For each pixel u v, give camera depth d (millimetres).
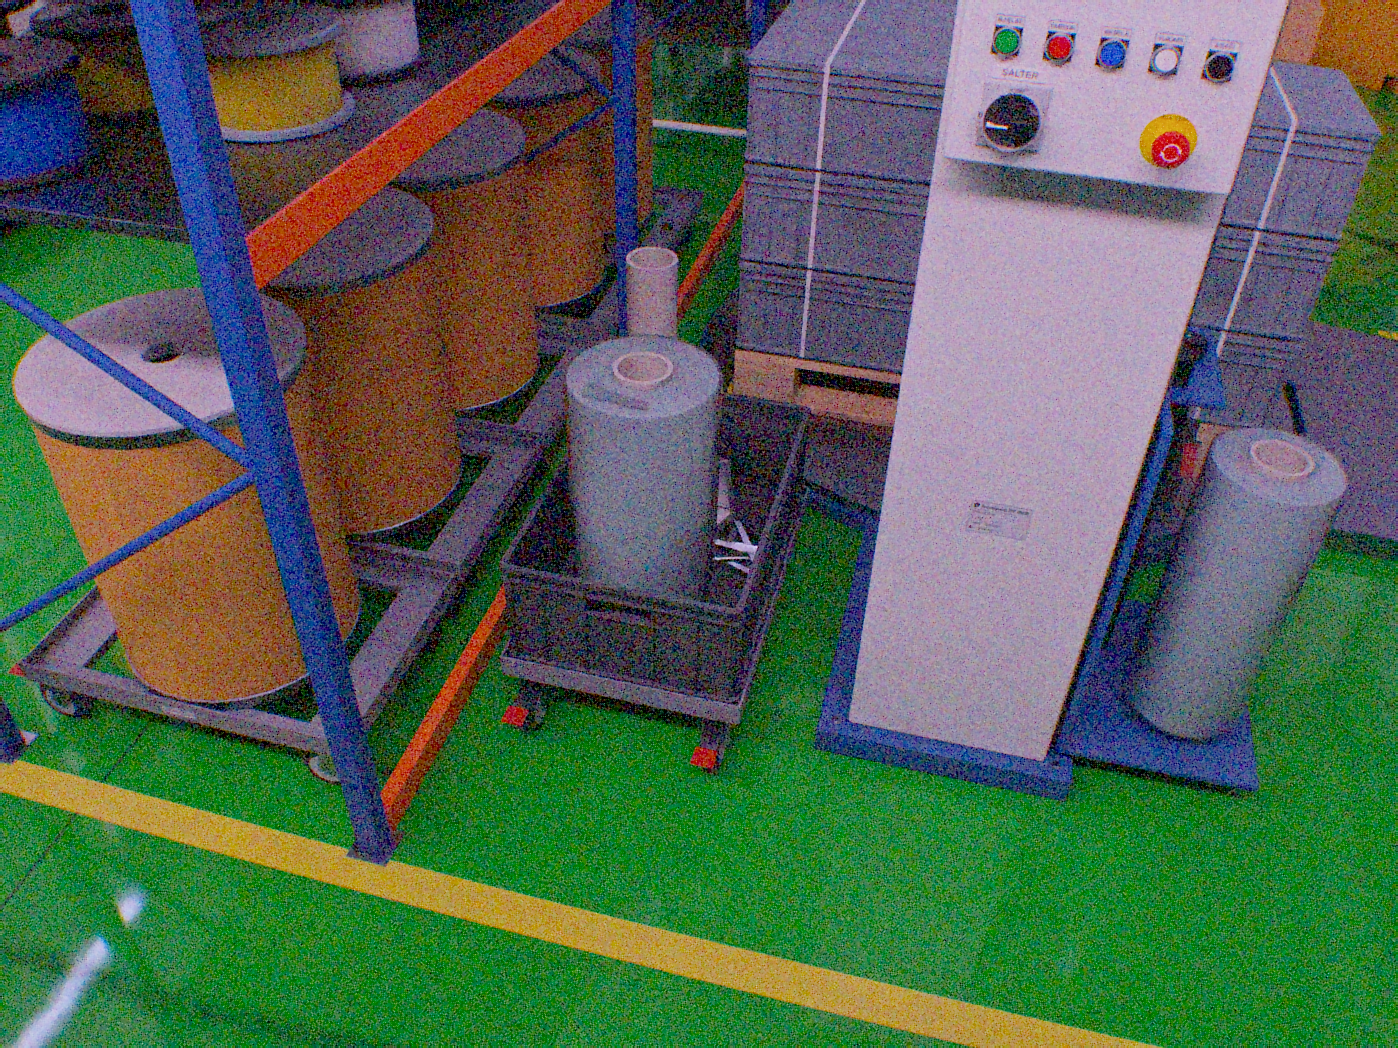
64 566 2343
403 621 2033
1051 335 1462
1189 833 1898
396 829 1864
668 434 1647
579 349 2775
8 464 2611
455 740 2018
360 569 2137
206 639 1760
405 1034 1599
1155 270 1375
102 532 1636
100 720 2026
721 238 3521
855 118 2287
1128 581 2002
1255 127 2102
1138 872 1837
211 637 1759
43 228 3587
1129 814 1927
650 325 2014
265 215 1236
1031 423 1548
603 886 1797
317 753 1877
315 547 1451
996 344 1489
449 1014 1624
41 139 1279
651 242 3242
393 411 2062
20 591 2281
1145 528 1924
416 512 2220
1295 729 2082
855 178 2360
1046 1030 1626
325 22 1399
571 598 1834
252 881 1783
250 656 1807
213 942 1698
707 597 1942
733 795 1941
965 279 1445
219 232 1147
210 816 1875
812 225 2443
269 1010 1618
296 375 1664
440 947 1706
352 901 1762
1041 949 1727
